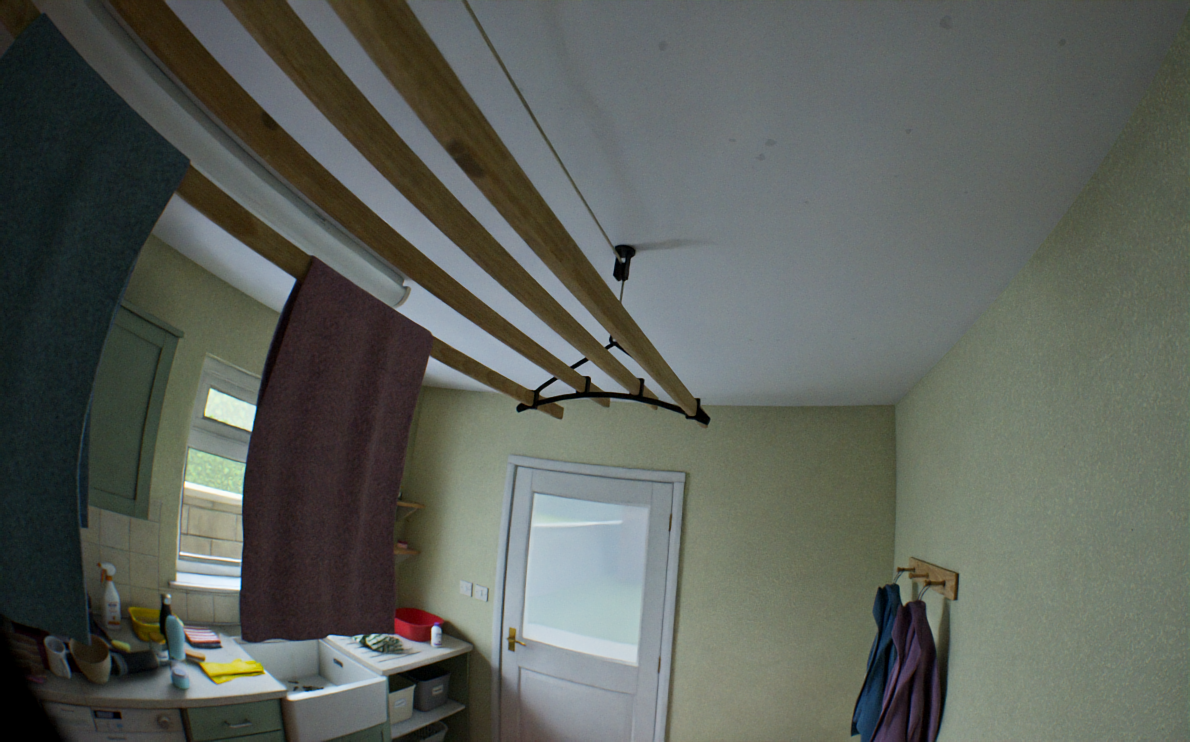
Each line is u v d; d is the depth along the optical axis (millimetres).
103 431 598
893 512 2009
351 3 131
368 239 387
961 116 562
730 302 1213
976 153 623
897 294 1096
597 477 2357
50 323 105
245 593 257
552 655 1977
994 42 437
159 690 370
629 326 486
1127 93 427
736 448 2293
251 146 247
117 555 605
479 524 2344
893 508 2017
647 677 1869
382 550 468
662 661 1887
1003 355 1018
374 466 483
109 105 139
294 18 178
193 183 251
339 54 494
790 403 2270
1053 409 754
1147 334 472
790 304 1197
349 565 403
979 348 1180
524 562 2222
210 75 189
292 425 370
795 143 667
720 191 793
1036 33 404
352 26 141
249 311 1504
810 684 1723
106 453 594
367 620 410
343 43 477
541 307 523
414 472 2540
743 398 2219
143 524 782
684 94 597
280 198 758
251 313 1516
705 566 2076
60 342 116
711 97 599
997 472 991
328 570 373
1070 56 415
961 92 523
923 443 1684
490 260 423
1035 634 627
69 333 125
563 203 853
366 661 1372
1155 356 450
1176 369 400
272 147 263
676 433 2380
